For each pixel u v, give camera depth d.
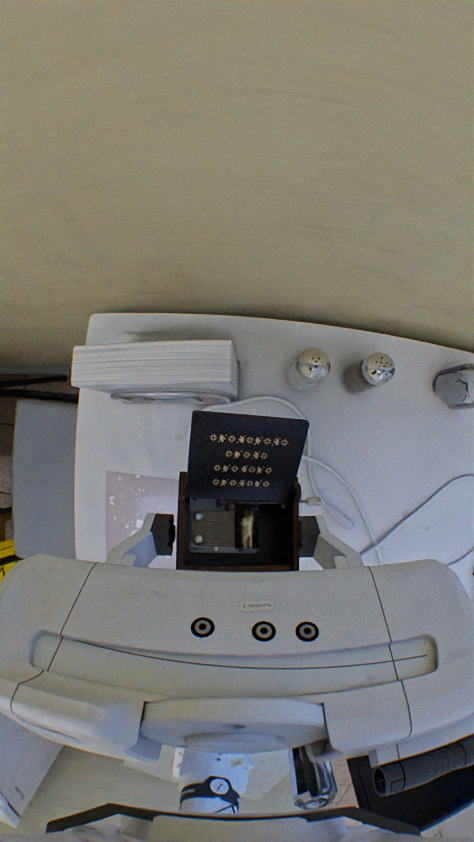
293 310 0.395
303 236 0.221
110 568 0.117
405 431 0.379
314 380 0.303
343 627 0.096
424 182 0.130
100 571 0.115
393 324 0.387
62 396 0.728
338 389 0.380
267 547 0.192
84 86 0.078
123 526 0.393
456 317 0.314
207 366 0.256
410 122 0.090
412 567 0.118
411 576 0.113
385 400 0.378
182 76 0.081
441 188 0.130
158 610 0.101
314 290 0.324
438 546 0.382
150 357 0.258
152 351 0.257
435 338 0.405
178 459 0.389
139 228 0.220
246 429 0.149
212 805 0.320
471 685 0.066
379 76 0.069
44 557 0.118
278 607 0.105
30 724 0.057
